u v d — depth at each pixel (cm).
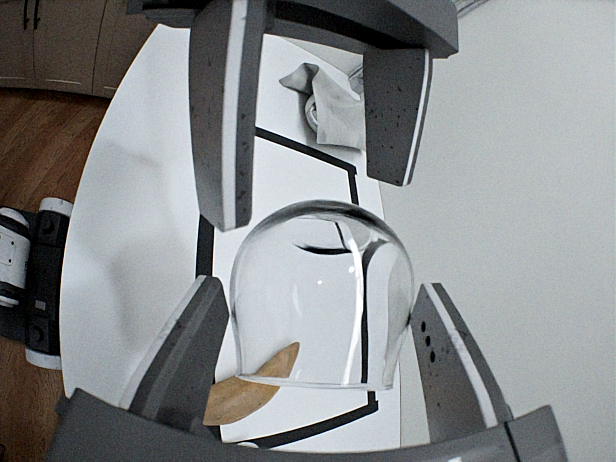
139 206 31.9
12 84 49.5
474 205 47.4
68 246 24.0
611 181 23.4
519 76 38.5
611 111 21.4
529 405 28.9
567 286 29.6
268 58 57.8
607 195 24.2
